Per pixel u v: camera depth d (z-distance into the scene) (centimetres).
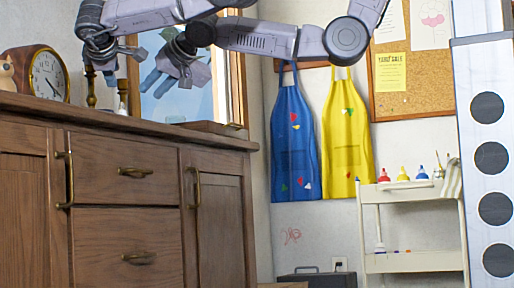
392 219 379.4
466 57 149.2
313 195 390.8
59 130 161.0
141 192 188.3
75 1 259.6
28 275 148.6
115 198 177.8
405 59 381.5
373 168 382.3
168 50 186.9
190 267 207.7
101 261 170.5
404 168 379.2
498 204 145.1
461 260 331.6
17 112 153.1
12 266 144.8
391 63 383.7
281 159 398.2
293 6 404.5
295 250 394.9
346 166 385.1
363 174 383.8
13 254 145.3
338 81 390.4
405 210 377.6
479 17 150.1
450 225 369.9
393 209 379.6
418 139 377.9
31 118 156.6
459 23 151.5
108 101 272.4
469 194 147.3
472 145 147.7
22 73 206.3
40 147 154.9
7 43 226.6
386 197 344.3
